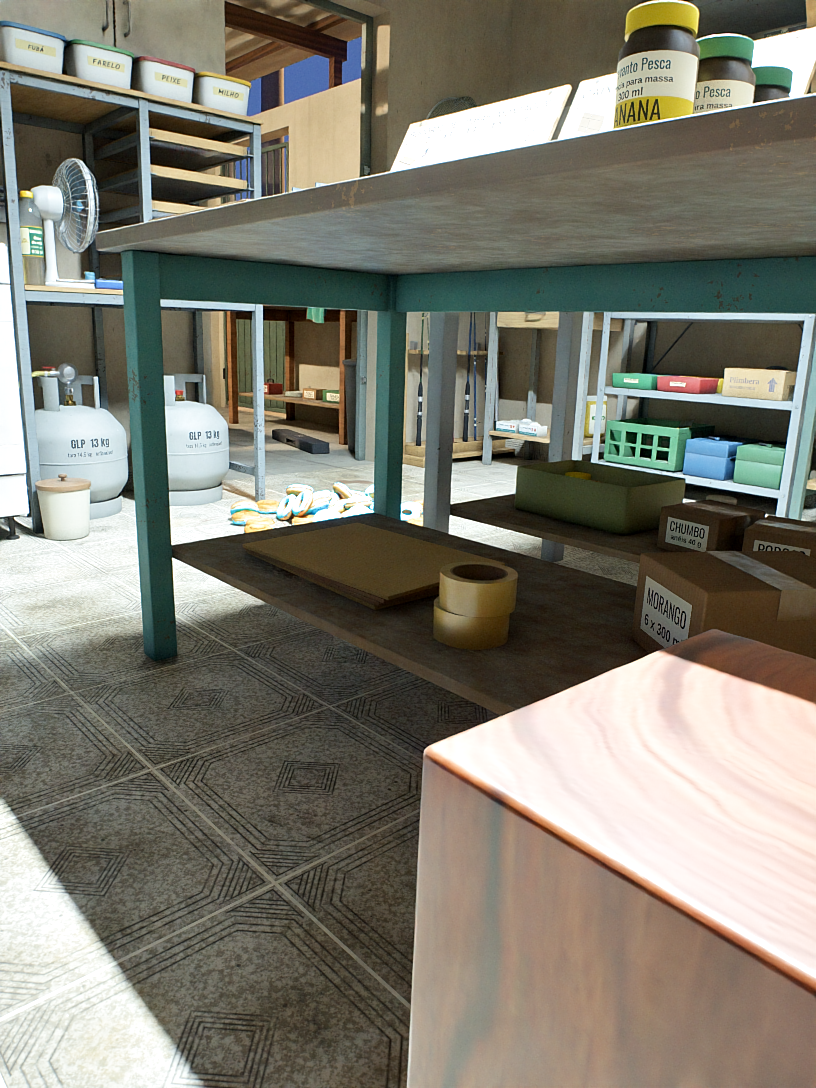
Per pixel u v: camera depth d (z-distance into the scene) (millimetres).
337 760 1199
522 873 318
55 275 2515
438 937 370
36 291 2308
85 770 1145
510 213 849
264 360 6245
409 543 1509
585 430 3892
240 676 1482
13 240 2232
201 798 1088
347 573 1306
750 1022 246
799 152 533
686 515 1576
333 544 1484
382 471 1855
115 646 1602
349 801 1094
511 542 2536
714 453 3186
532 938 320
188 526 2610
